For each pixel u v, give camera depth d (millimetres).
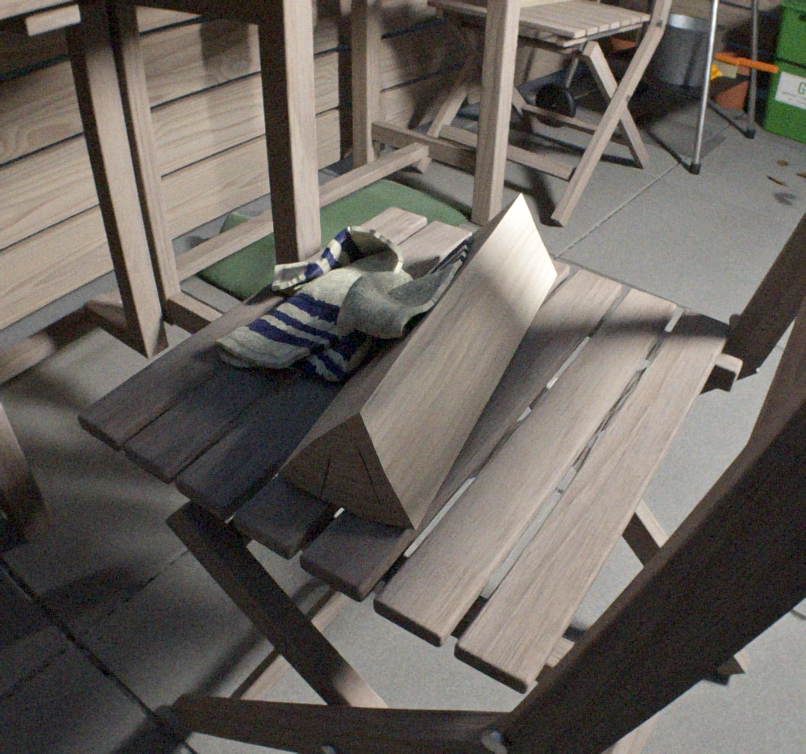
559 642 401
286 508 448
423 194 1777
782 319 597
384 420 416
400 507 427
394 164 1591
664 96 2563
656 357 580
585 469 484
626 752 681
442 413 466
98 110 792
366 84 1656
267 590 506
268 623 510
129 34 770
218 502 448
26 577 913
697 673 244
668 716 813
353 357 507
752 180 2014
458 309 498
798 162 2166
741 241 1713
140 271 953
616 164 2021
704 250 1663
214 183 1545
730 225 1775
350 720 484
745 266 1620
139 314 983
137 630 868
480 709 818
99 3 727
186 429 495
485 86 1477
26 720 762
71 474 1059
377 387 414
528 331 597
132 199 891
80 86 779
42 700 783
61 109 1172
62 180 1238
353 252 632
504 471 480
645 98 2524
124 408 508
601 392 544
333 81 1698
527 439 503
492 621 394
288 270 635
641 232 1710
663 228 1734
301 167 712
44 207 1231
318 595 927
